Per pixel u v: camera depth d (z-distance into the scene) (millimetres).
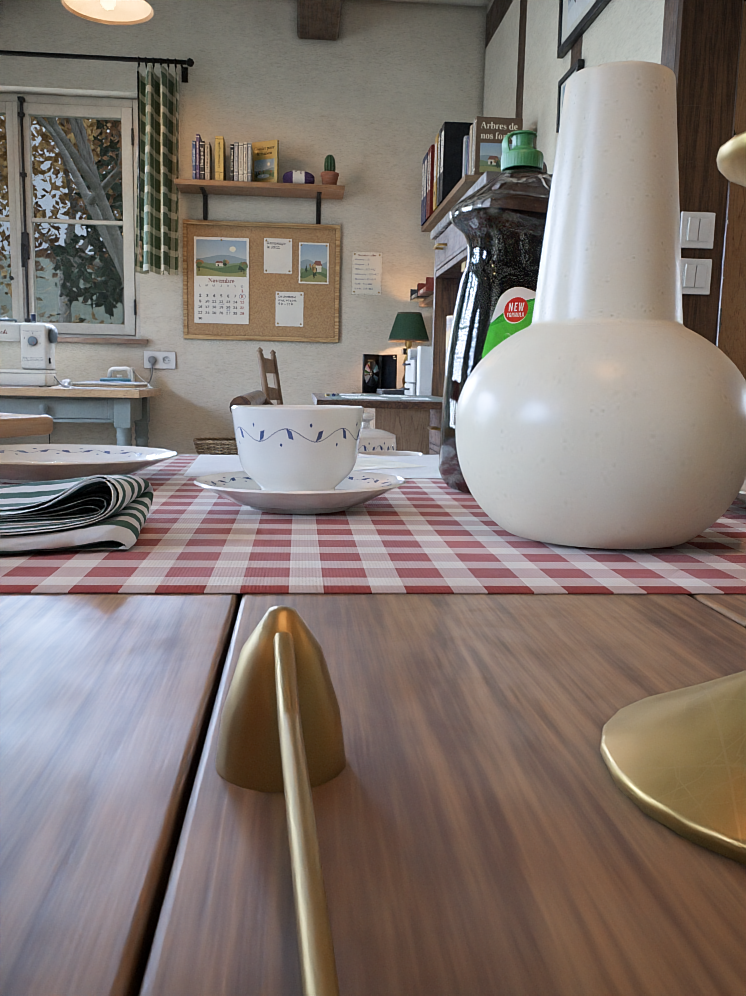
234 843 164
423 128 4323
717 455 414
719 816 166
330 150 4301
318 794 184
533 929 140
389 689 247
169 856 167
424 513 564
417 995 125
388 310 4433
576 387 410
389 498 630
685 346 422
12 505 453
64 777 189
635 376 406
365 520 531
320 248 4351
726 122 2082
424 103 4307
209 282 4329
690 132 2078
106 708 228
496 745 211
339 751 194
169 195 4189
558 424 411
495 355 458
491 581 378
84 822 170
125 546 420
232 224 4297
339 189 4119
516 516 446
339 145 4301
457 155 3646
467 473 470
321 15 3930
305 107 4264
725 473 421
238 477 616
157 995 124
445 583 372
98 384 3792
